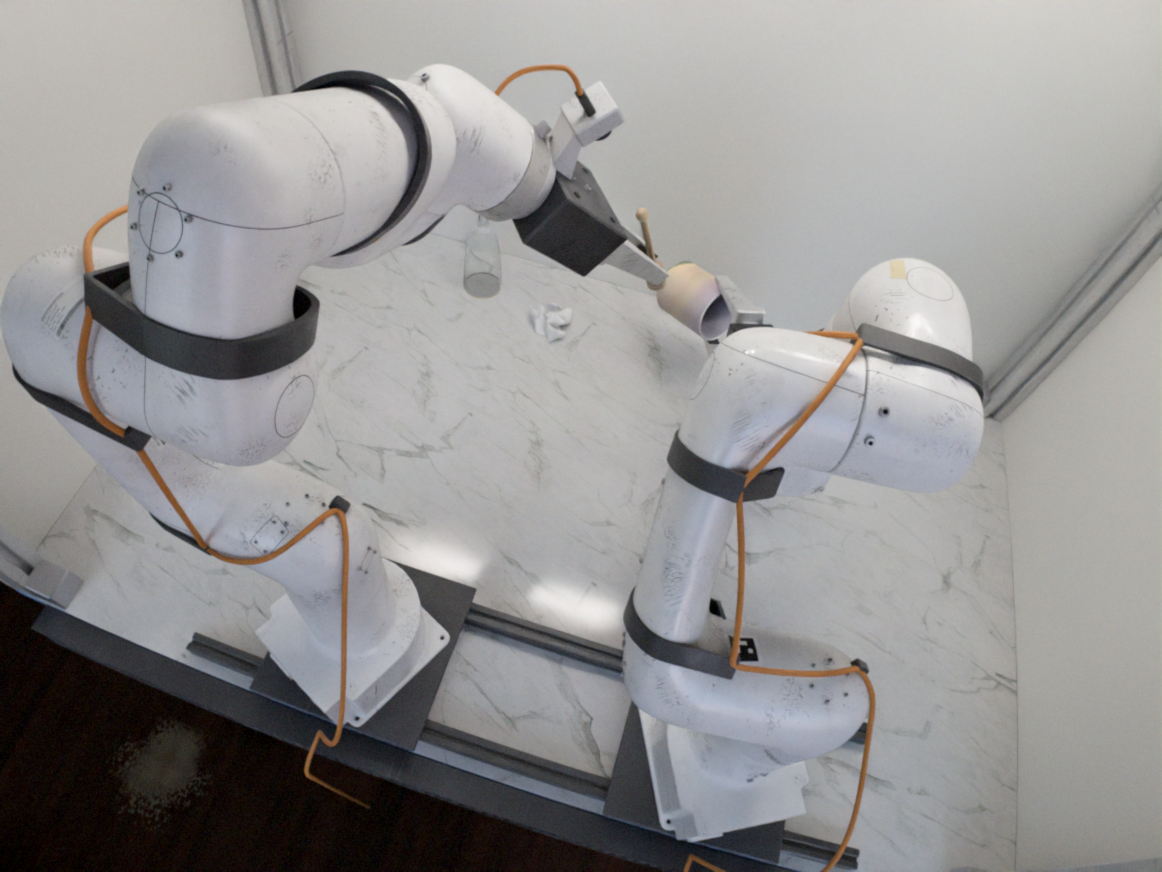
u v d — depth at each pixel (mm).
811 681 434
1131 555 635
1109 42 583
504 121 450
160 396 289
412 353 943
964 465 380
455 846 1325
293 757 1384
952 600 814
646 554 445
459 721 689
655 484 866
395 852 1307
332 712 602
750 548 829
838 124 752
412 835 1328
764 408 379
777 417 379
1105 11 564
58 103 593
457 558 787
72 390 310
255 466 485
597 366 962
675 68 759
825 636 776
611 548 812
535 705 706
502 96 851
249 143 251
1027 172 720
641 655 437
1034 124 675
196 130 245
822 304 966
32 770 1296
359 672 609
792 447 389
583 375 950
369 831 1323
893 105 714
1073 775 614
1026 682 743
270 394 302
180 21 706
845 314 458
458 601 732
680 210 913
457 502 826
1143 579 608
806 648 451
